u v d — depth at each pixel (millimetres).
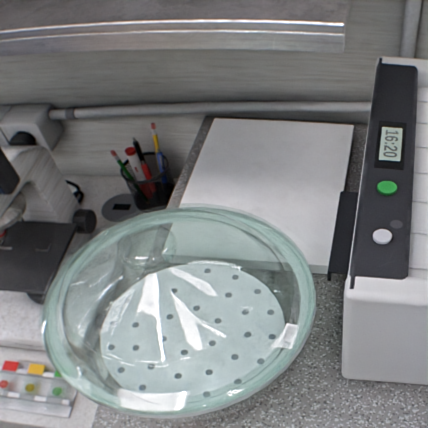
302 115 895
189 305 623
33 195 748
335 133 848
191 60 797
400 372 620
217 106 856
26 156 690
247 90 851
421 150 607
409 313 490
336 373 662
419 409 641
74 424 794
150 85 846
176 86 847
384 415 636
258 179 792
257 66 805
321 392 649
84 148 992
